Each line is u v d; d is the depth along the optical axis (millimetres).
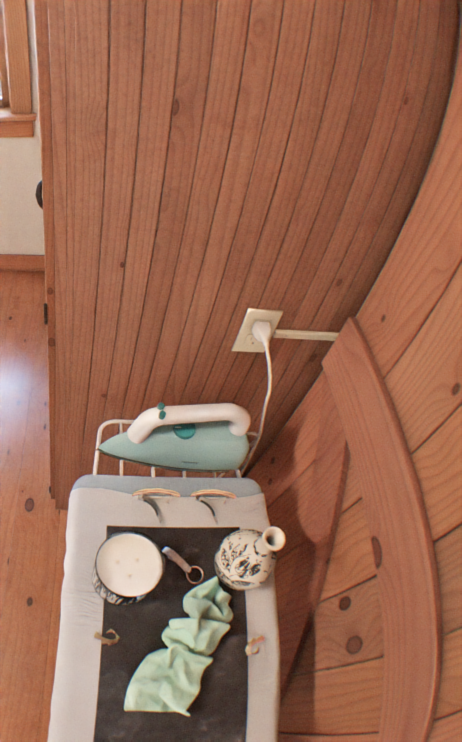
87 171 594
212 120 510
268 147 521
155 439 768
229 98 483
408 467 471
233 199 589
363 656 460
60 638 605
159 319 787
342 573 599
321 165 521
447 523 373
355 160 501
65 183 616
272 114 486
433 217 443
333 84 433
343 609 564
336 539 644
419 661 314
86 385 959
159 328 804
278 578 837
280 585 820
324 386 742
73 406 1025
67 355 896
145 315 784
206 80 472
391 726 290
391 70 390
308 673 600
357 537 581
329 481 684
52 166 628
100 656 575
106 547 623
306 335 754
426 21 314
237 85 468
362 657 462
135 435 763
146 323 799
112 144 559
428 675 279
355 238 593
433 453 432
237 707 487
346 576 584
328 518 666
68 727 504
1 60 1756
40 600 1393
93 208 638
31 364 2091
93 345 861
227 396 933
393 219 551
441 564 361
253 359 838
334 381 705
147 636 588
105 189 611
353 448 620
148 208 624
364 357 612
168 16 423
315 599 653
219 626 546
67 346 876
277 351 809
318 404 783
